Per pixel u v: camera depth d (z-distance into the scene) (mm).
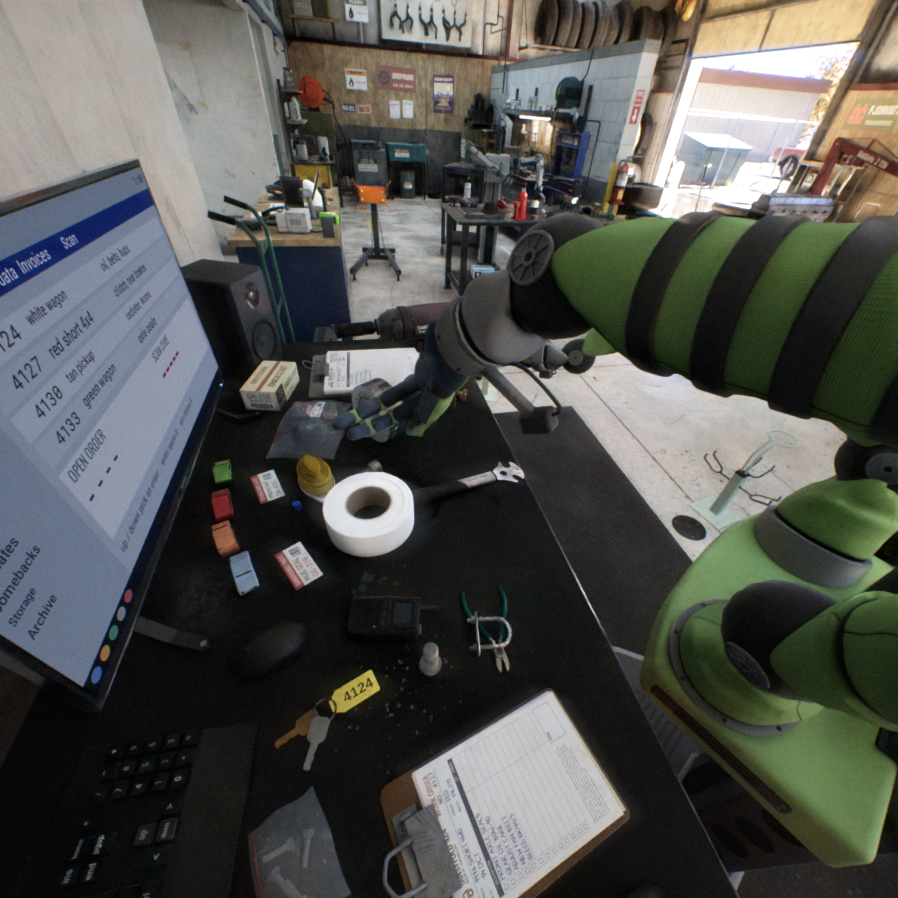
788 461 2663
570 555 1999
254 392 943
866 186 5738
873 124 5582
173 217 1775
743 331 170
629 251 201
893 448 627
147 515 577
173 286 748
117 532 508
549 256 236
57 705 496
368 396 841
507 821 431
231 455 852
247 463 836
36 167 1010
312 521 731
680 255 185
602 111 5170
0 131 915
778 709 451
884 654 279
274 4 6299
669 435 2814
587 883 404
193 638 551
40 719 484
